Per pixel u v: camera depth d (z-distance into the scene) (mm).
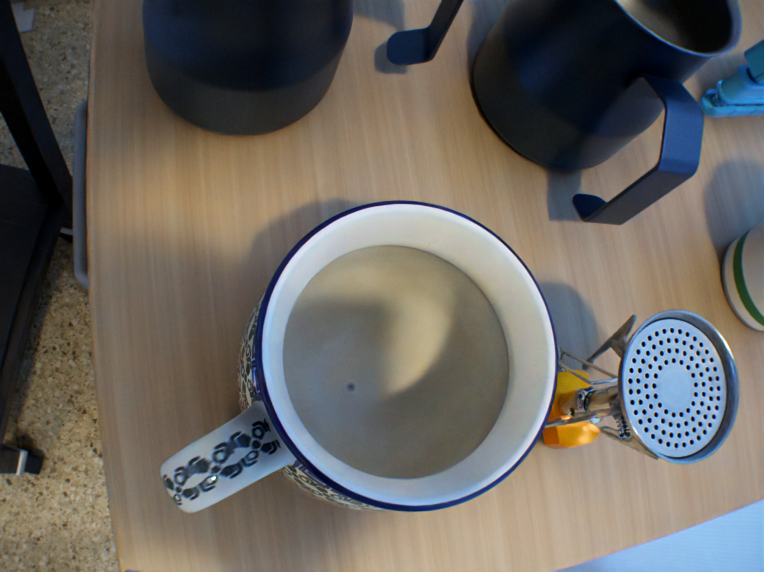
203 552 247
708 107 357
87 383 951
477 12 335
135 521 243
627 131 282
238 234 278
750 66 310
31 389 926
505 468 184
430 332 270
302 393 264
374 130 304
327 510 262
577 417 239
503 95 295
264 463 186
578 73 258
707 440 209
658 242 330
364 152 300
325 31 239
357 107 305
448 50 325
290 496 260
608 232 323
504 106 298
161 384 257
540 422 190
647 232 330
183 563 244
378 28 318
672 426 207
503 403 208
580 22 239
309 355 267
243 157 286
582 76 258
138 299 262
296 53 238
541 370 197
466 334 256
